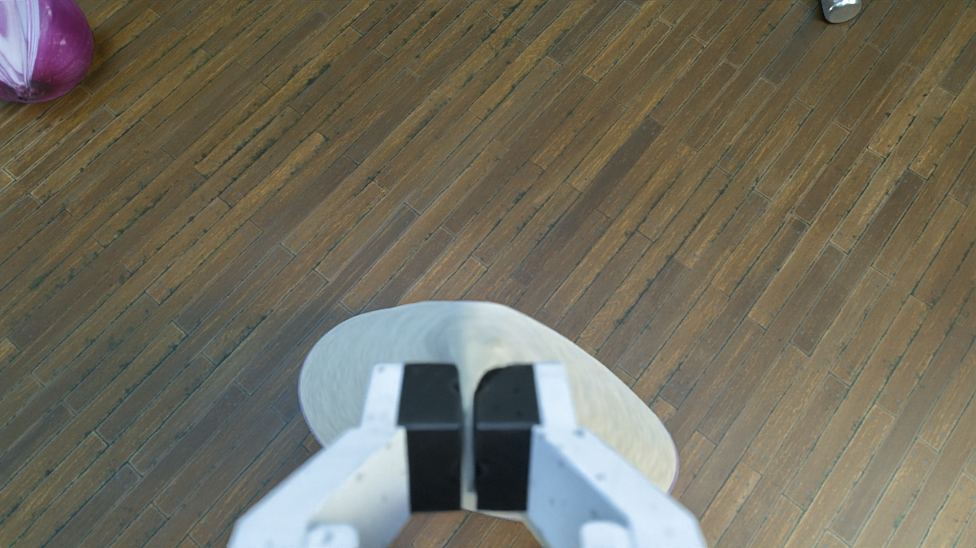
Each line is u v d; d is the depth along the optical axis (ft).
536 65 1.266
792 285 1.108
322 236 1.148
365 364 0.597
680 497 0.994
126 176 1.193
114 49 1.290
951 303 1.094
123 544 0.981
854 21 1.293
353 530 0.238
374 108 1.237
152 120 1.233
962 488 0.994
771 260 1.124
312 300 1.108
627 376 1.058
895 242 1.132
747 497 0.993
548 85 1.250
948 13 1.297
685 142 1.204
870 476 1.002
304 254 1.137
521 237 1.143
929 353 1.065
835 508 0.987
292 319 1.097
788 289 1.105
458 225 1.153
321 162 1.199
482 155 1.200
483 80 1.256
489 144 1.208
